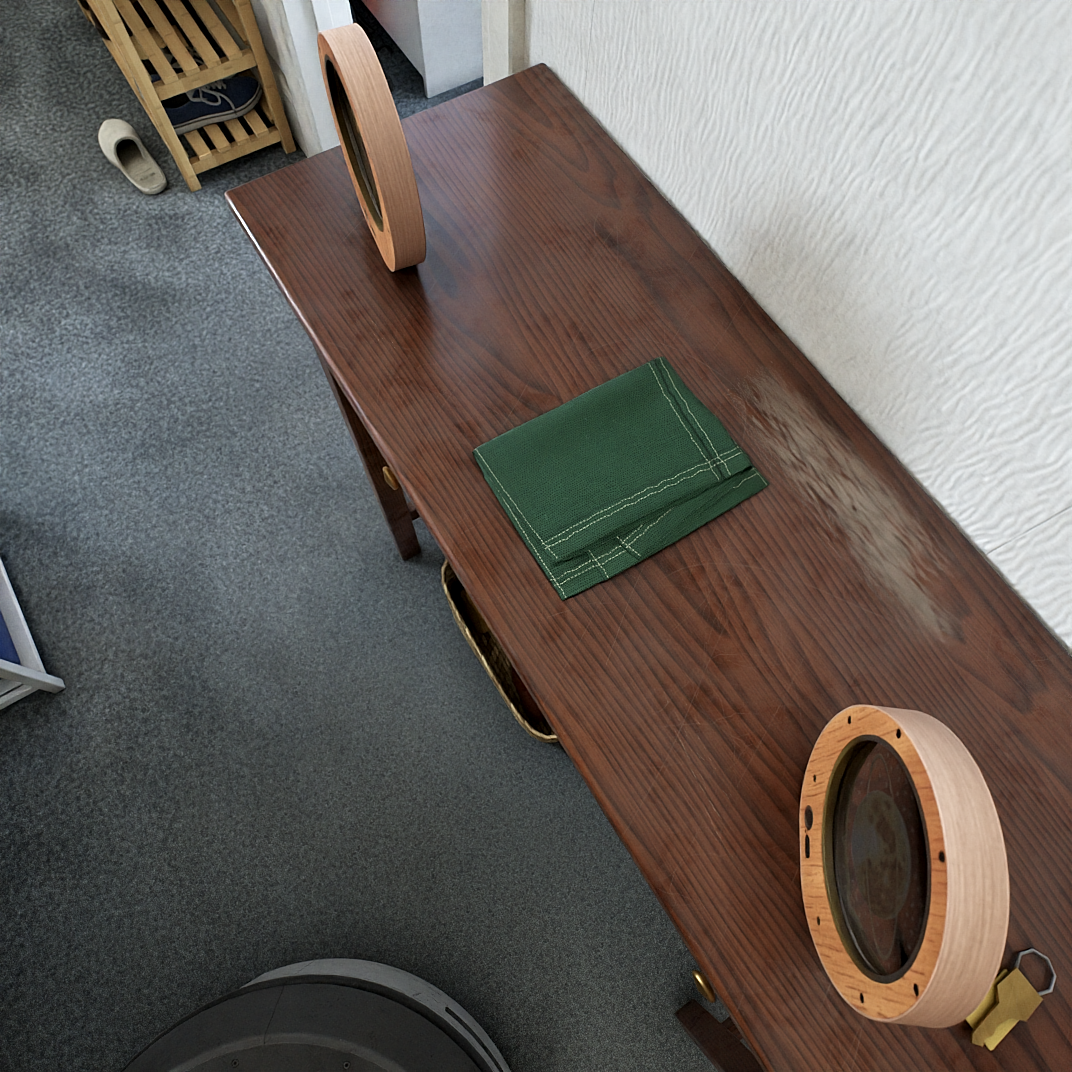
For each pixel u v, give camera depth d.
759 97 0.495
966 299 0.436
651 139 0.617
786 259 0.549
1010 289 0.409
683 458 0.530
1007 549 0.503
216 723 1.253
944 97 0.388
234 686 1.277
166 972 1.117
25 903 1.145
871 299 0.498
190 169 1.635
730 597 0.502
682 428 0.538
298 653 1.302
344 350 0.565
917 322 0.474
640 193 0.633
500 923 1.155
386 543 1.383
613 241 0.613
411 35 1.719
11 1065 1.068
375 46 1.878
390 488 1.098
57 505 1.390
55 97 1.778
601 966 1.137
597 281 0.597
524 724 1.110
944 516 0.529
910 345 0.489
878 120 0.428
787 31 0.451
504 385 0.558
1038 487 0.457
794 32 0.447
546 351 0.571
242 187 0.622
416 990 0.994
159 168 1.680
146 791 1.210
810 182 0.494
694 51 0.526
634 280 0.599
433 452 0.535
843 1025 0.411
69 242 1.619
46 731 1.240
